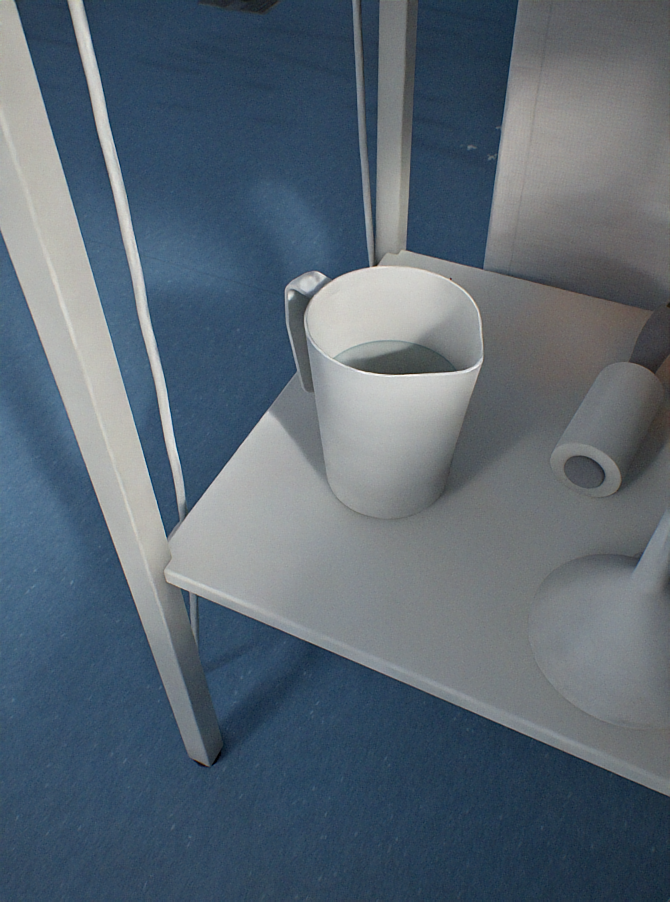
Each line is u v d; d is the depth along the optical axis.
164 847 0.755
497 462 0.643
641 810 0.769
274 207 1.495
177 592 0.612
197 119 1.734
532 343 0.739
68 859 0.750
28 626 0.914
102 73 1.896
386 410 0.514
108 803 0.783
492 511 0.610
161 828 0.767
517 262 0.825
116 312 1.294
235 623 0.911
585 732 0.495
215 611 0.922
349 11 2.123
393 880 0.733
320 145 1.649
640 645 0.485
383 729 0.826
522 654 0.531
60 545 0.989
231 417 1.131
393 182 0.783
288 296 0.587
